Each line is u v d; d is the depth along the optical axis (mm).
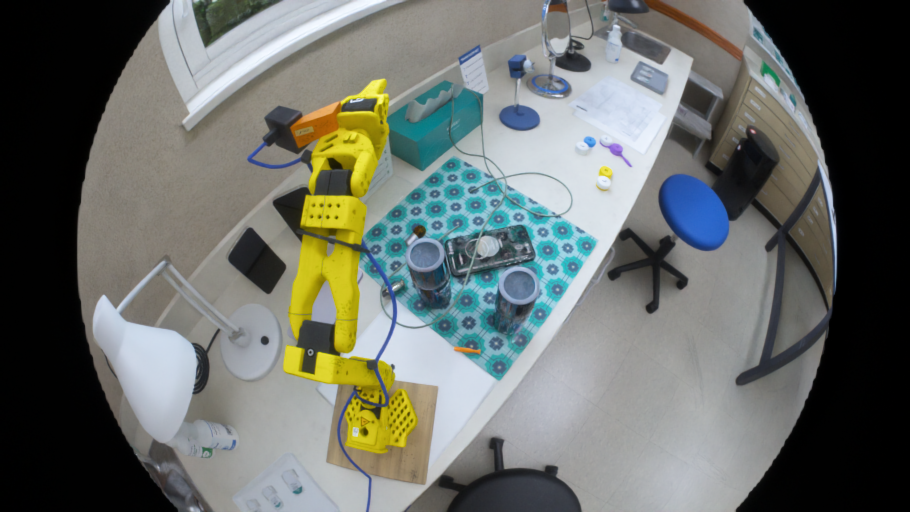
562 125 748
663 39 1553
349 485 382
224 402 442
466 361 481
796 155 919
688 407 1010
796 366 912
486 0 691
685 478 836
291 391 460
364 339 505
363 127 300
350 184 266
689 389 1051
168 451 355
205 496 321
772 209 1328
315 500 362
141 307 384
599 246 569
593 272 544
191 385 198
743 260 1331
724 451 844
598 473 938
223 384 460
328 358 236
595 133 732
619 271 1285
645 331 1211
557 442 1025
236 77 364
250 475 373
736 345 1105
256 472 378
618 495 871
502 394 452
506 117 750
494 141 722
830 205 453
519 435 1053
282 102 477
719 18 1026
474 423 432
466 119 697
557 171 667
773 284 1226
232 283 569
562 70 900
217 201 471
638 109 792
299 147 290
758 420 858
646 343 1184
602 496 882
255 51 418
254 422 428
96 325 109
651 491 847
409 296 538
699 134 1563
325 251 280
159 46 199
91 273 228
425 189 653
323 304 530
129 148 254
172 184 369
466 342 494
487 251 561
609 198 625
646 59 992
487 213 615
